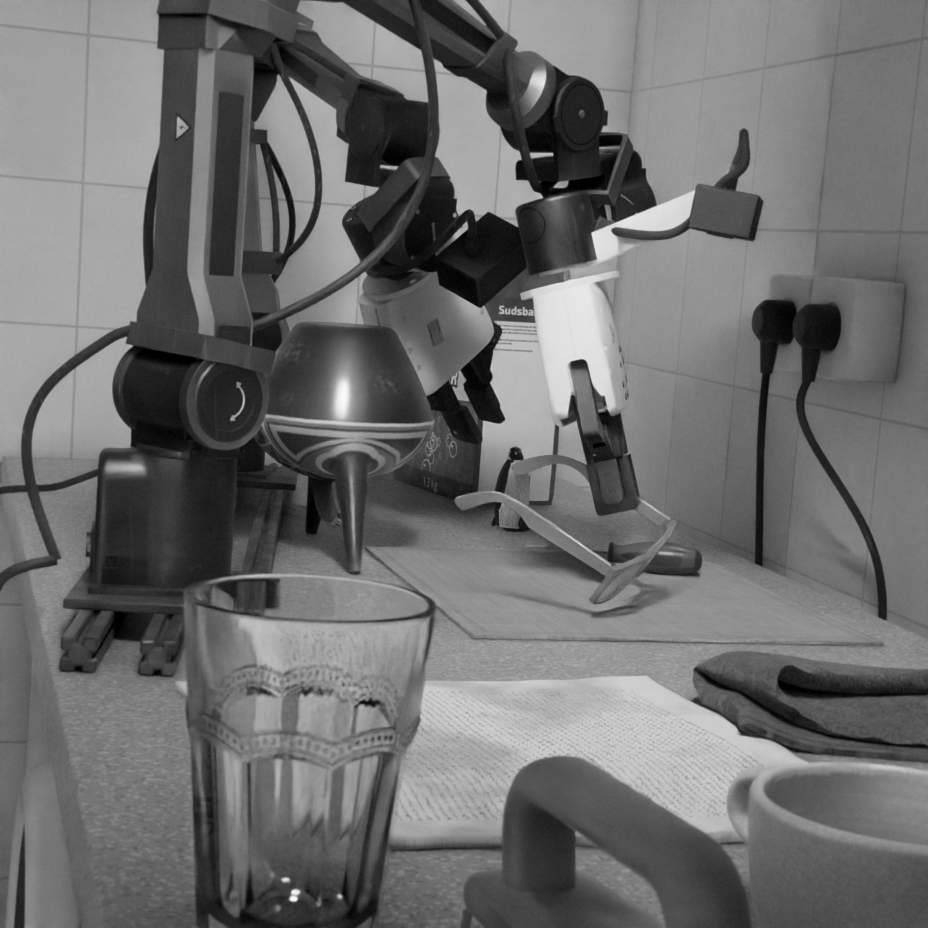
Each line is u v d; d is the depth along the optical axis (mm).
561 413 1363
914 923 651
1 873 2064
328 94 1605
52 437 2014
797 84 1716
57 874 1598
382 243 1275
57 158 1977
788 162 1726
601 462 1393
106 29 1973
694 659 1222
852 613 1434
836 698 1047
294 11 1160
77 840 827
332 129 2048
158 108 1997
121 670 1077
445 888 751
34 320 1993
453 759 925
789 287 1610
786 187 1728
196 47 1139
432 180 1513
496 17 2079
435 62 2068
